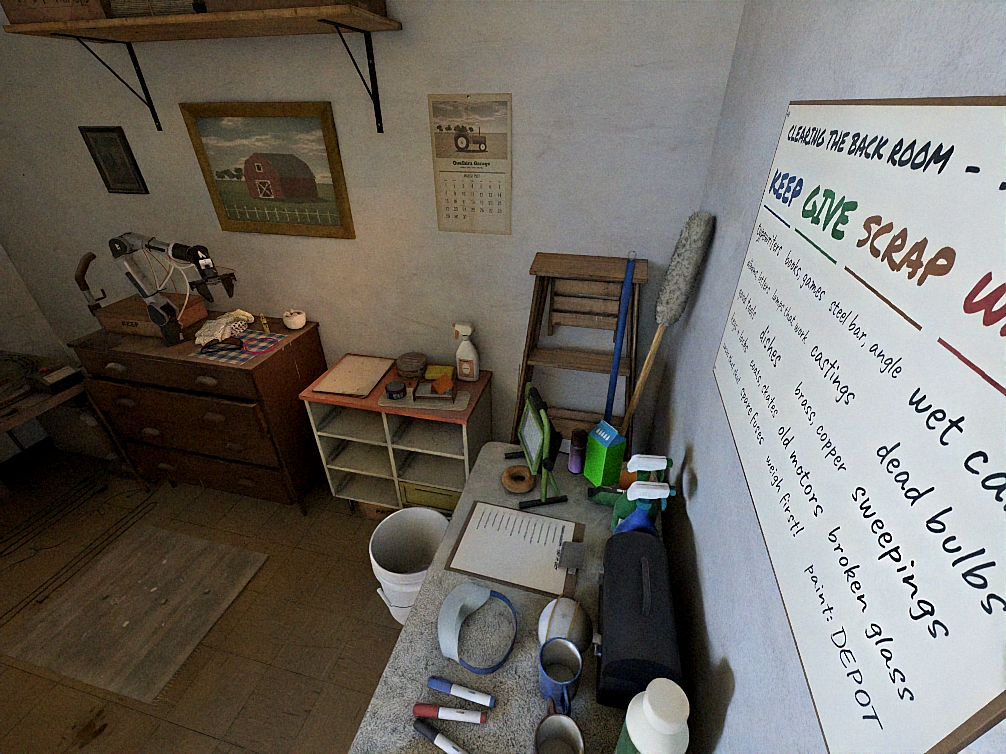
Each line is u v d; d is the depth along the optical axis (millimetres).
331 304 1941
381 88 1444
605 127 1349
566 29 1249
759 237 761
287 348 1846
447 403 1699
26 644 1650
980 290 295
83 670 1573
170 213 1899
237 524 2125
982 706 256
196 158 1735
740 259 880
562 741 784
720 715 677
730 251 963
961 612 278
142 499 2264
